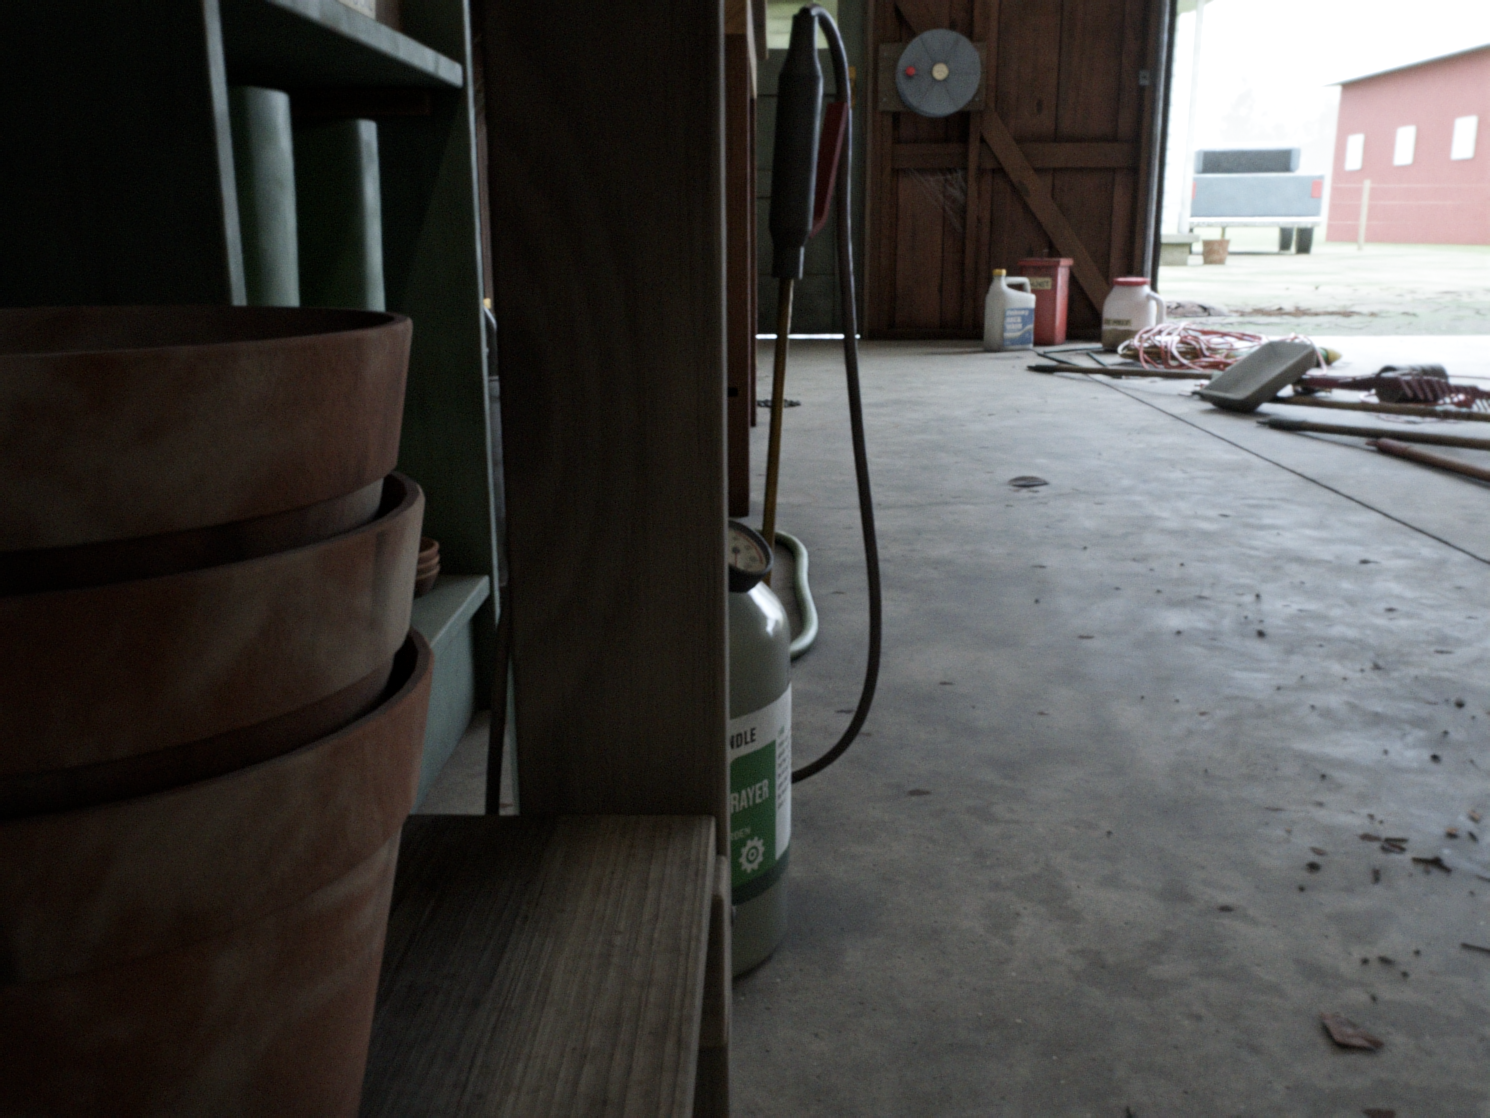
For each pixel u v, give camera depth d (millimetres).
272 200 720
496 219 498
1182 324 4177
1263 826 966
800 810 995
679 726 546
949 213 5137
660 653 538
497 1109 368
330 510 268
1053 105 5036
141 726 236
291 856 261
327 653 263
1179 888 875
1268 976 772
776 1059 697
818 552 1788
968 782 1044
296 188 893
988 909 849
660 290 503
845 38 4996
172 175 591
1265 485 2239
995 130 4994
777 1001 749
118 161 590
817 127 797
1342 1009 739
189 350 226
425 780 1018
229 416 235
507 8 480
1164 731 1148
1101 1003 746
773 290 5228
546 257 501
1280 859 915
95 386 218
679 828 540
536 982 430
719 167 493
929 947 805
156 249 599
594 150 491
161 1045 258
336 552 258
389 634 287
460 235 1103
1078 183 5102
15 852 227
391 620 286
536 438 518
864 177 5090
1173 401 3324
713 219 496
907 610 1515
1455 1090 670
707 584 531
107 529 227
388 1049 395
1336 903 855
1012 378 3846
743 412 1977
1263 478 2302
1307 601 1545
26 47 579
